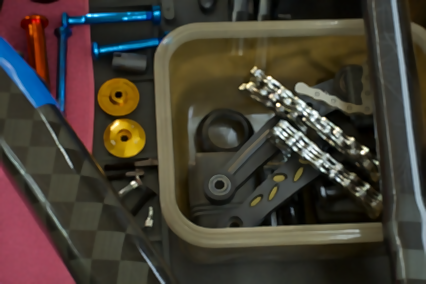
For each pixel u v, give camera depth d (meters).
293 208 0.900
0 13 0.916
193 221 0.897
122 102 0.951
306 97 0.912
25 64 0.849
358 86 0.901
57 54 0.962
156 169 0.938
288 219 0.898
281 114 0.898
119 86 0.959
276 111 0.901
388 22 0.830
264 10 0.984
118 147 0.935
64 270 0.897
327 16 1.009
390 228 0.770
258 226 0.889
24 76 0.841
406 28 0.830
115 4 0.994
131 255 0.773
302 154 0.876
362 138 0.898
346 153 0.876
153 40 0.971
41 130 0.821
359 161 0.873
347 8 1.014
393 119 0.799
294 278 0.914
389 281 0.918
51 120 0.825
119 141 0.936
